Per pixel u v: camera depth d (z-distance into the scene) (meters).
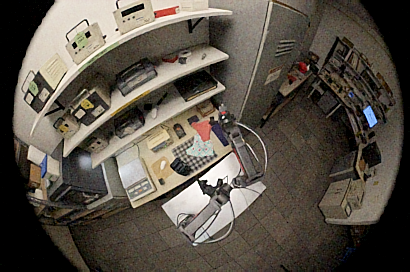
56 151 0.329
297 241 0.888
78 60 0.216
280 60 0.610
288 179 1.496
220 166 0.919
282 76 0.848
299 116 2.080
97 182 0.565
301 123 1.994
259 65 0.526
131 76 0.442
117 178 0.832
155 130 1.104
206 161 0.949
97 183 0.559
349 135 1.733
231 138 0.525
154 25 0.289
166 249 1.002
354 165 0.847
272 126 1.984
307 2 0.643
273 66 0.619
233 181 0.758
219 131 1.082
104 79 0.465
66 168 0.324
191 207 0.757
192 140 1.044
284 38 0.444
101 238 0.841
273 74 0.707
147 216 1.273
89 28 0.169
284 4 0.629
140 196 0.731
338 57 1.330
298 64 1.587
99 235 0.865
